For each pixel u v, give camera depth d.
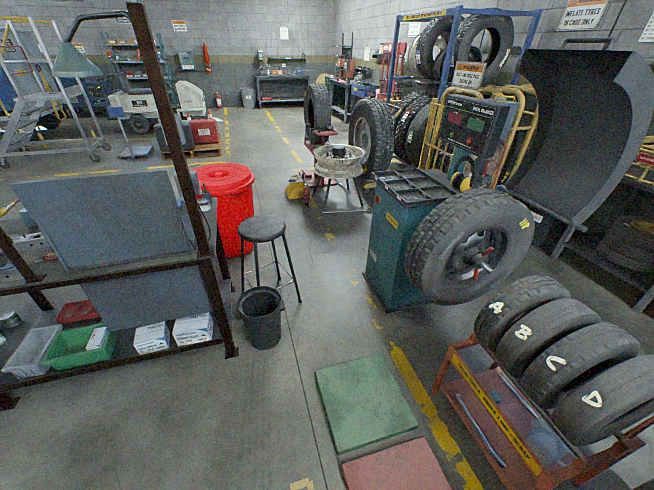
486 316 1.208
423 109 3.865
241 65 8.821
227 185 2.281
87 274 1.290
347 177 3.310
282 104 9.742
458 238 1.460
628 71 0.992
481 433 1.399
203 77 8.725
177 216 1.306
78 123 4.557
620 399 0.836
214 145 5.309
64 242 1.239
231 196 2.347
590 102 1.318
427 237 1.506
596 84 1.236
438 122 3.308
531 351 1.066
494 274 1.757
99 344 1.632
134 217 1.262
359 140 4.239
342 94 8.400
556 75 1.360
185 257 1.398
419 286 1.644
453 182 1.833
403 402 1.602
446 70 3.142
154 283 1.475
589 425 0.876
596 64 1.143
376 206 2.110
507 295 1.162
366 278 2.490
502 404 1.523
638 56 0.969
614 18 2.568
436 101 3.161
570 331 1.257
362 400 1.609
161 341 1.709
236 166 2.610
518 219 1.505
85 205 1.181
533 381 1.034
